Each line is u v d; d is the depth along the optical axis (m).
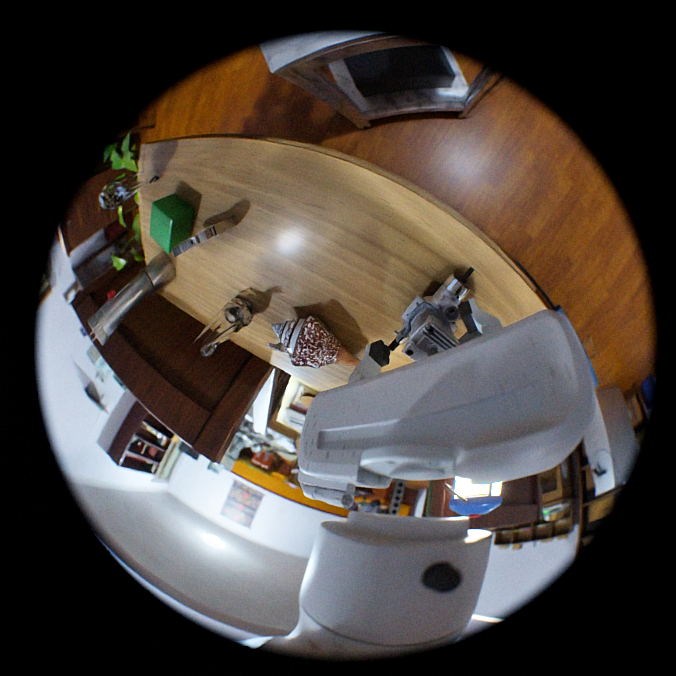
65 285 0.488
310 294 0.237
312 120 0.461
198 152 0.124
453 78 0.143
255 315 0.289
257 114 0.435
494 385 0.080
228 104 0.371
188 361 0.372
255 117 0.446
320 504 5.178
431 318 0.152
